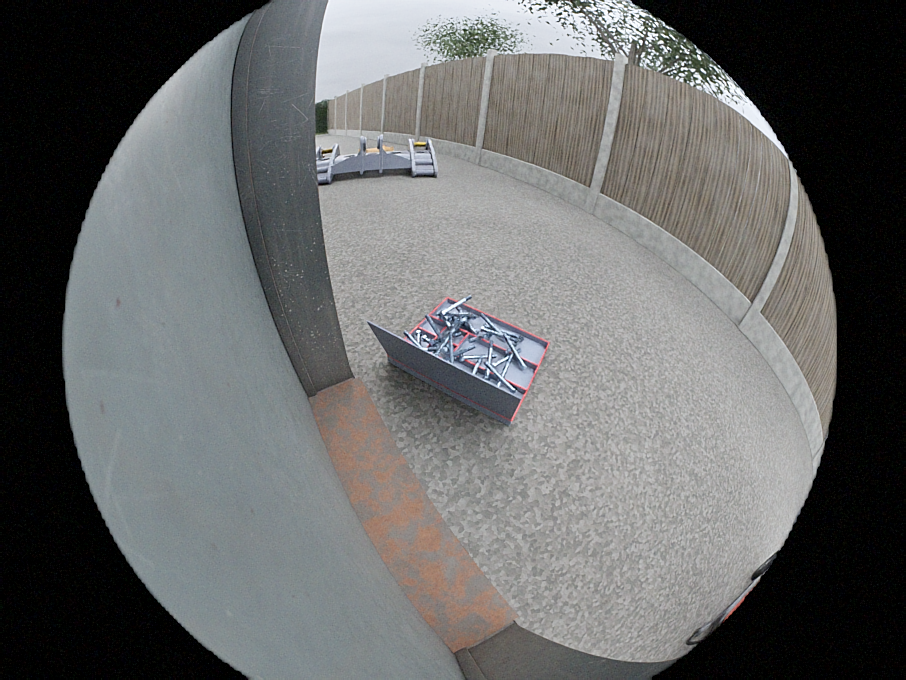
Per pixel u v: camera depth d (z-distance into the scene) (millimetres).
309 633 69
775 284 962
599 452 744
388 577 413
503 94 2489
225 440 123
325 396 802
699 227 1496
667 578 417
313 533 197
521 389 862
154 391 64
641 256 1871
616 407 862
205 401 115
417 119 4076
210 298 167
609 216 2256
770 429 746
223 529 73
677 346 1132
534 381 919
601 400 881
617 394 902
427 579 484
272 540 114
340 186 2360
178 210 105
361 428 746
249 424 180
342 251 1410
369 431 743
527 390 852
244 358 233
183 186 108
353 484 632
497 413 784
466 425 792
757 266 1096
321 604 109
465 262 1400
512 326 1051
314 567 146
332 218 1745
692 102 874
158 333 77
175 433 71
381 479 653
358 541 383
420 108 3890
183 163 100
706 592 305
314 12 145
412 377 892
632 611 370
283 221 451
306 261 541
